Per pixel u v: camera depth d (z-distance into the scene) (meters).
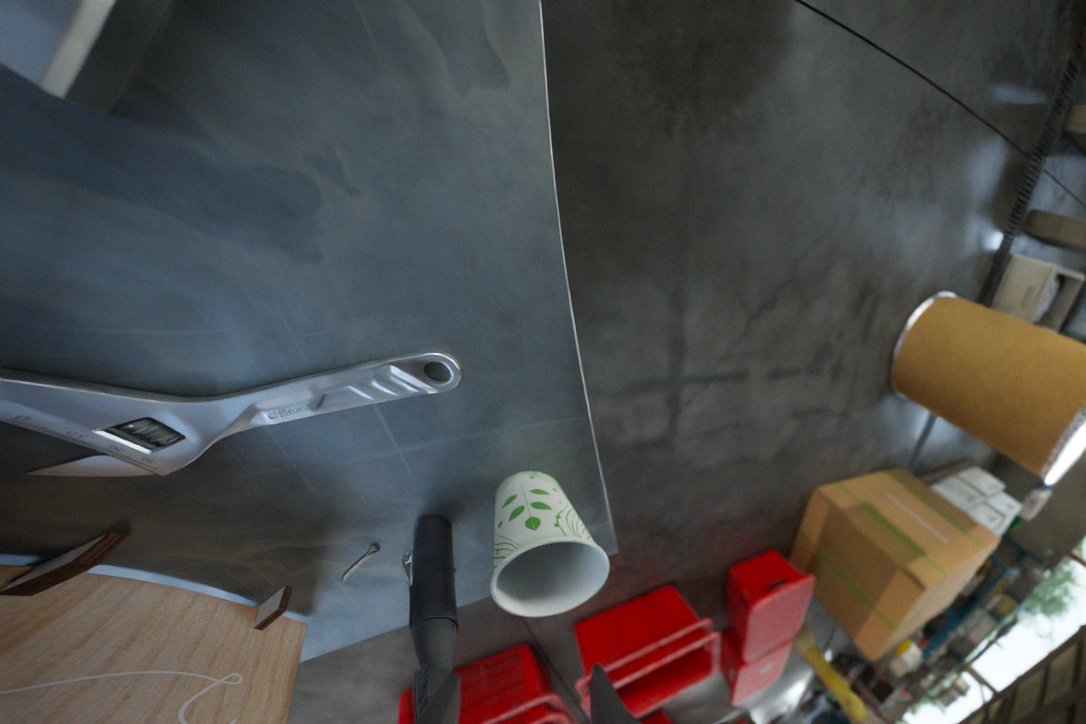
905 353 1.716
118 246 0.114
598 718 0.113
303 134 0.122
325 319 0.166
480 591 0.337
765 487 1.818
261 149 0.118
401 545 0.266
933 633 6.143
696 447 1.408
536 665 1.443
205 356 0.140
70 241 0.110
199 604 0.180
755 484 1.758
